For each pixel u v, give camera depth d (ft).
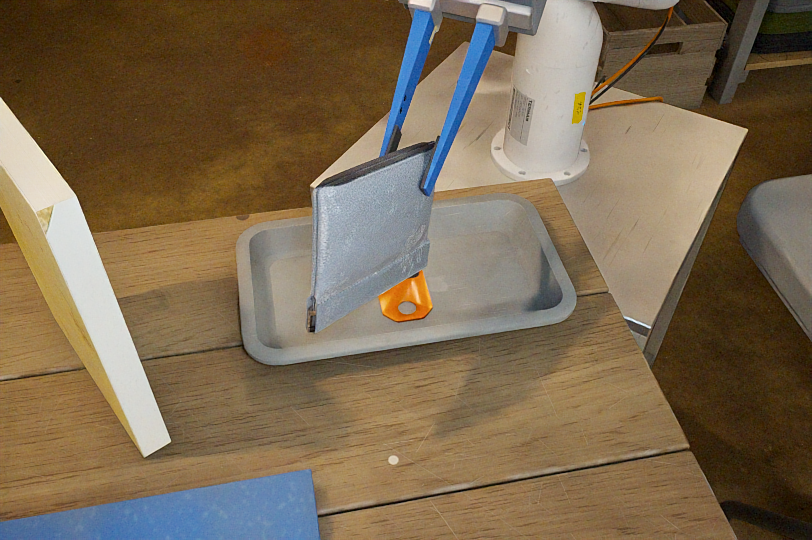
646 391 1.733
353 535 1.490
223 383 1.733
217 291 1.926
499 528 1.504
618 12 7.129
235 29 7.741
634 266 2.783
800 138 6.586
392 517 1.517
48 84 7.013
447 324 1.755
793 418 4.626
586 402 1.710
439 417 1.678
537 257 1.943
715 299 5.286
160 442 1.593
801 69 7.354
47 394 1.707
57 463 1.589
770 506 4.229
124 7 8.026
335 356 1.705
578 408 1.699
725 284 5.386
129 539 1.425
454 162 3.188
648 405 1.707
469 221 2.063
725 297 5.300
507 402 1.708
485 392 1.725
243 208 5.874
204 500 1.481
